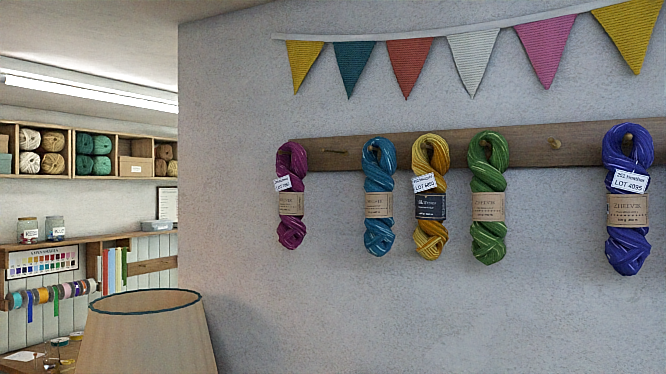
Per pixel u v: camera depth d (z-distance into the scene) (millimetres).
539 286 900
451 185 984
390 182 964
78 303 3076
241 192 1260
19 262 2758
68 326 3017
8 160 2520
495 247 846
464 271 970
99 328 1046
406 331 1031
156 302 1293
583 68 865
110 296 1210
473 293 961
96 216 3203
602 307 849
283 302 1192
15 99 2552
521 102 917
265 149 1221
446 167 913
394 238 995
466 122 969
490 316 945
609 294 844
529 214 910
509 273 927
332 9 1125
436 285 999
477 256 865
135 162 3188
